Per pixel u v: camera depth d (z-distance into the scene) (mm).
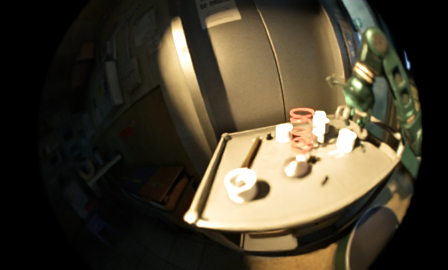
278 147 361
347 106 160
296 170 216
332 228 302
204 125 563
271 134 459
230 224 155
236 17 348
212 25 382
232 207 210
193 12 342
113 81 468
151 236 599
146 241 530
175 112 569
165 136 655
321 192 160
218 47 439
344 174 159
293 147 333
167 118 594
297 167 220
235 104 559
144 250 425
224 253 484
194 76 460
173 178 597
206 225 160
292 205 168
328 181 172
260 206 194
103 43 334
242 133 510
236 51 439
